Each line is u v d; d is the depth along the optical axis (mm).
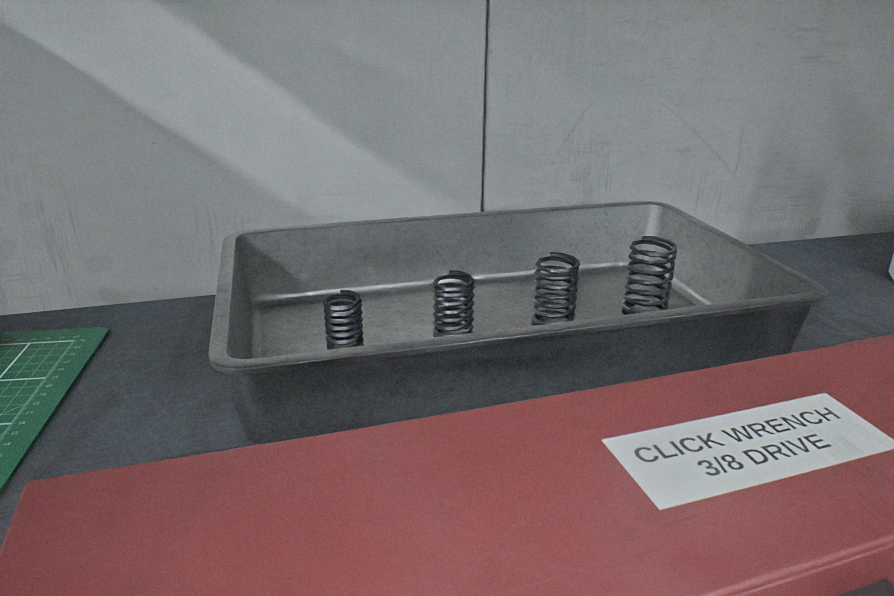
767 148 755
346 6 576
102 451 348
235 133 595
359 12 581
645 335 380
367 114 620
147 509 212
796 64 720
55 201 577
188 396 398
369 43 594
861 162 800
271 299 510
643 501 219
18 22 514
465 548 199
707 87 702
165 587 183
